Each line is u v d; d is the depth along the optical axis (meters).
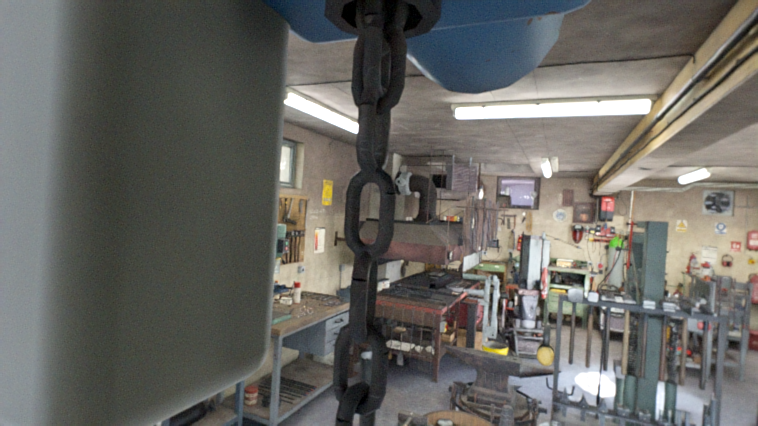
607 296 1.985
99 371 0.112
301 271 4.384
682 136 2.195
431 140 4.616
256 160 0.162
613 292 6.582
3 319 0.115
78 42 0.107
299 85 2.730
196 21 0.132
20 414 0.110
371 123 0.111
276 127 0.172
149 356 0.124
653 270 2.105
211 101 0.140
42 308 0.108
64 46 0.107
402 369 4.711
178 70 0.127
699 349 5.513
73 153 0.107
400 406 3.825
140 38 0.115
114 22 0.110
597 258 7.473
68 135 0.107
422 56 0.240
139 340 0.121
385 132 0.123
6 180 0.115
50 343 0.108
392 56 0.115
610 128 3.475
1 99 0.117
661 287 2.089
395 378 4.449
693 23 1.598
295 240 4.157
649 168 3.522
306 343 3.835
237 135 0.152
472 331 5.016
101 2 0.108
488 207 5.118
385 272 5.809
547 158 5.354
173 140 0.127
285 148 4.480
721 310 5.105
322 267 4.865
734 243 6.677
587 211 7.540
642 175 4.063
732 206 6.738
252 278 0.164
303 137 4.357
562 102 2.690
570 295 2.021
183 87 0.129
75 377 0.108
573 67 2.137
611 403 4.166
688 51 1.855
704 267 5.045
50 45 0.108
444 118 3.488
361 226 4.957
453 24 0.169
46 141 0.108
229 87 0.147
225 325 0.152
